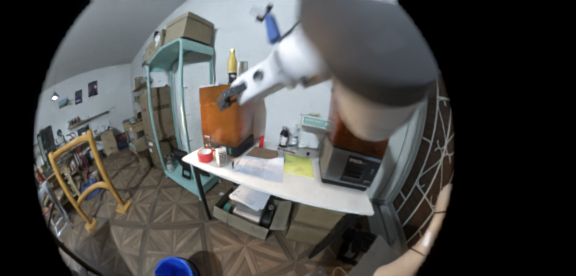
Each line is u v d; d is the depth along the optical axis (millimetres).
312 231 703
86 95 1106
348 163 437
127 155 2221
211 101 1189
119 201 876
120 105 2424
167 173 1595
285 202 996
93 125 1621
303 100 860
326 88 729
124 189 1225
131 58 1913
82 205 534
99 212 672
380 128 53
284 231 958
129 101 2702
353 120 81
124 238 599
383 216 498
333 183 514
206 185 1391
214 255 743
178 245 766
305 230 731
